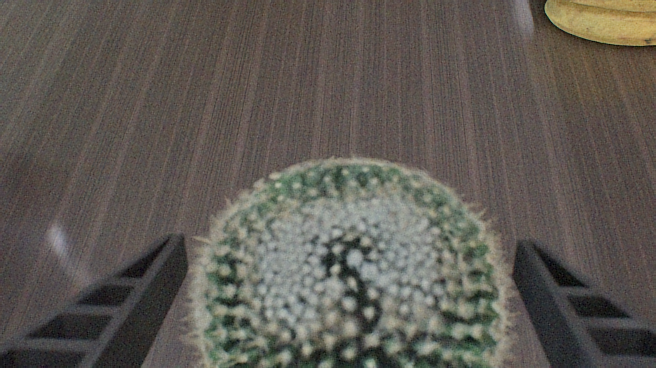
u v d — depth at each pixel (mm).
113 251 401
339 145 454
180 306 376
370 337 105
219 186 433
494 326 118
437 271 114
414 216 119
